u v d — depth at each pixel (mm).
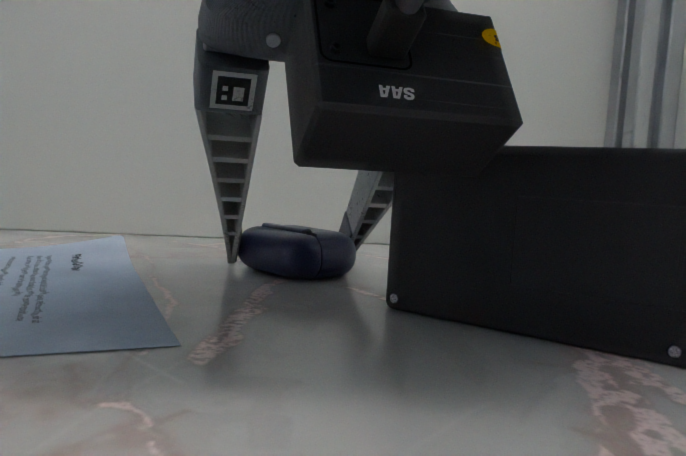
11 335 182
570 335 210
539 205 215
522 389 162
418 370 174
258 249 317
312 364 173
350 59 173
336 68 170
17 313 208
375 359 182
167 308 231
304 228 316
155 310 224
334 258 311
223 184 299
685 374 185
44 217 457
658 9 488
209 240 462
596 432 136
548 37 516
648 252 195
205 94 245
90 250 348
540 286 216
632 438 134
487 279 227
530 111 519
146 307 228
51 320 202
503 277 224
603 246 203
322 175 493
